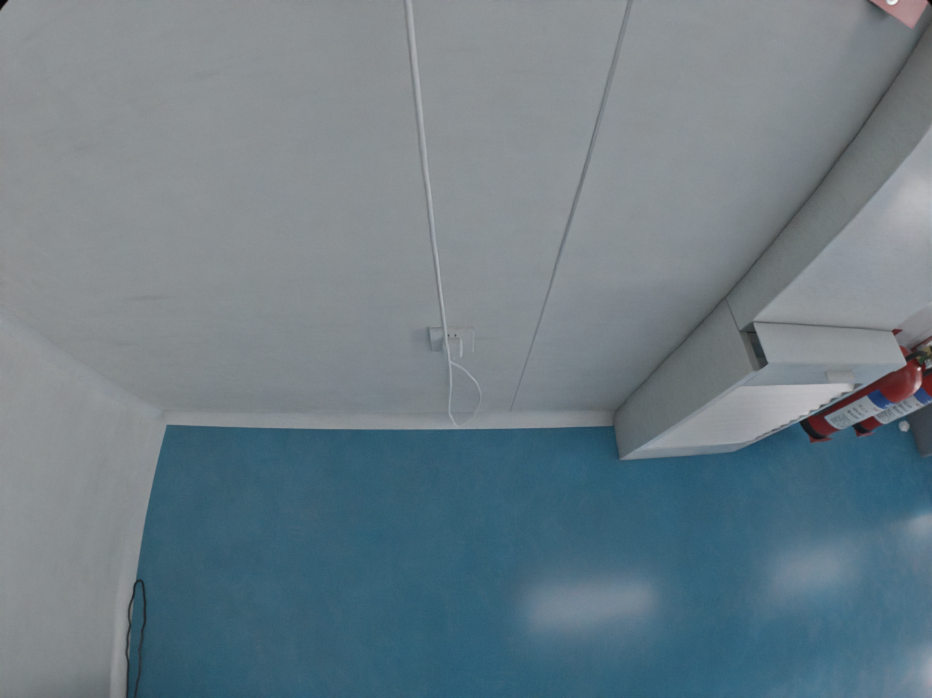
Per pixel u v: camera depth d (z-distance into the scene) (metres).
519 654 0.829
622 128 0.334
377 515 0.986
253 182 0.381
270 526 0.960
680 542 0.948
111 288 0.518
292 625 0.845
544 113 0.325
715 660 0.794
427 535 0.965
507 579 0.915
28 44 0.167
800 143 0.313
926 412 1.004
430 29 0.253
